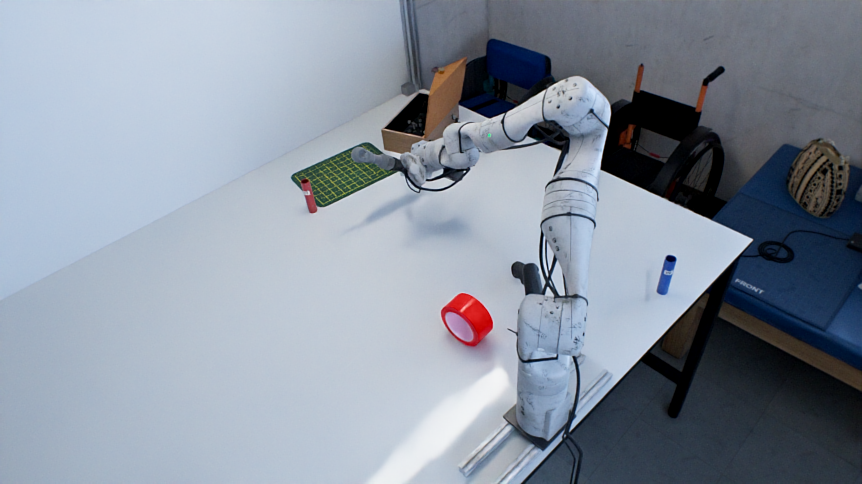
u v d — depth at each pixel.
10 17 1.298
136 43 1.500
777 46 2.214
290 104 1.900
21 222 1.510
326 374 1.300
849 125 2.179
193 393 1.292
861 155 2.204
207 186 1.831
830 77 2.141
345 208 1.730
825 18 2.055
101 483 1.154
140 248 1.674
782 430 1.988
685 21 2.415
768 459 1.920
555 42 2.944
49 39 1.367
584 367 1.257
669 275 1.340
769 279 1.828
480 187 1.750
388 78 2.134
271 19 1.720
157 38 1.529
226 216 1.749
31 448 1.225
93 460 1.192
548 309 0.925
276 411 1.241
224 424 1.228
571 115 1.056
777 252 1.903
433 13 2.872
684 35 2.449
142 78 1.549
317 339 1.375
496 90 3.262
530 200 1.685
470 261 1.523
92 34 1.423
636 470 1.929
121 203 1.668
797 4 2.094
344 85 2.013
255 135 1.864
